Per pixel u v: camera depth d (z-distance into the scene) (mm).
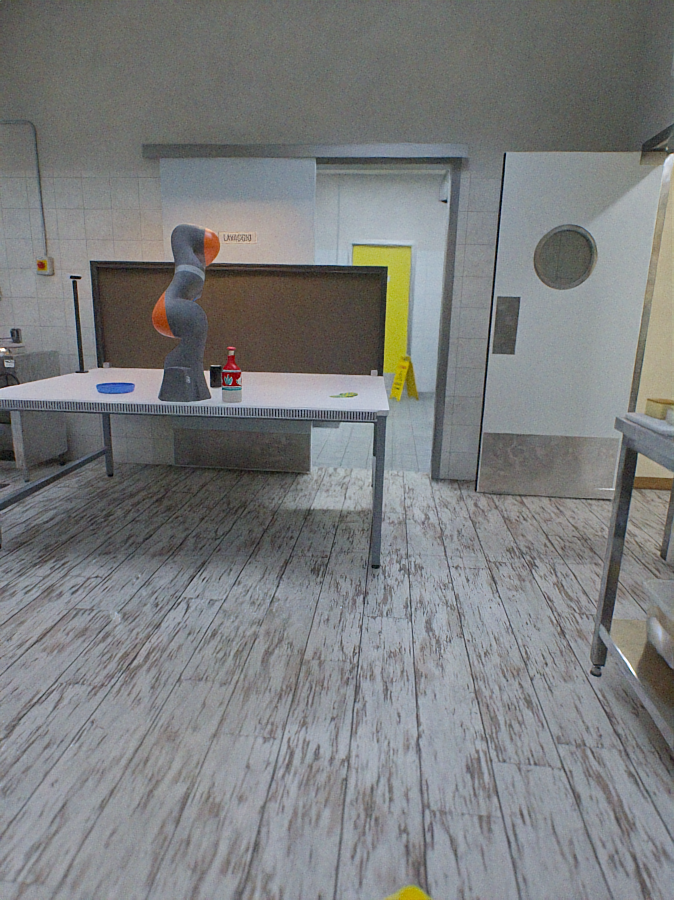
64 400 2516
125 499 3502
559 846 1285
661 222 3320
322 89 3581
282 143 3678
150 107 3709
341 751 1546
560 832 1320
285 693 1773
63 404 2509
